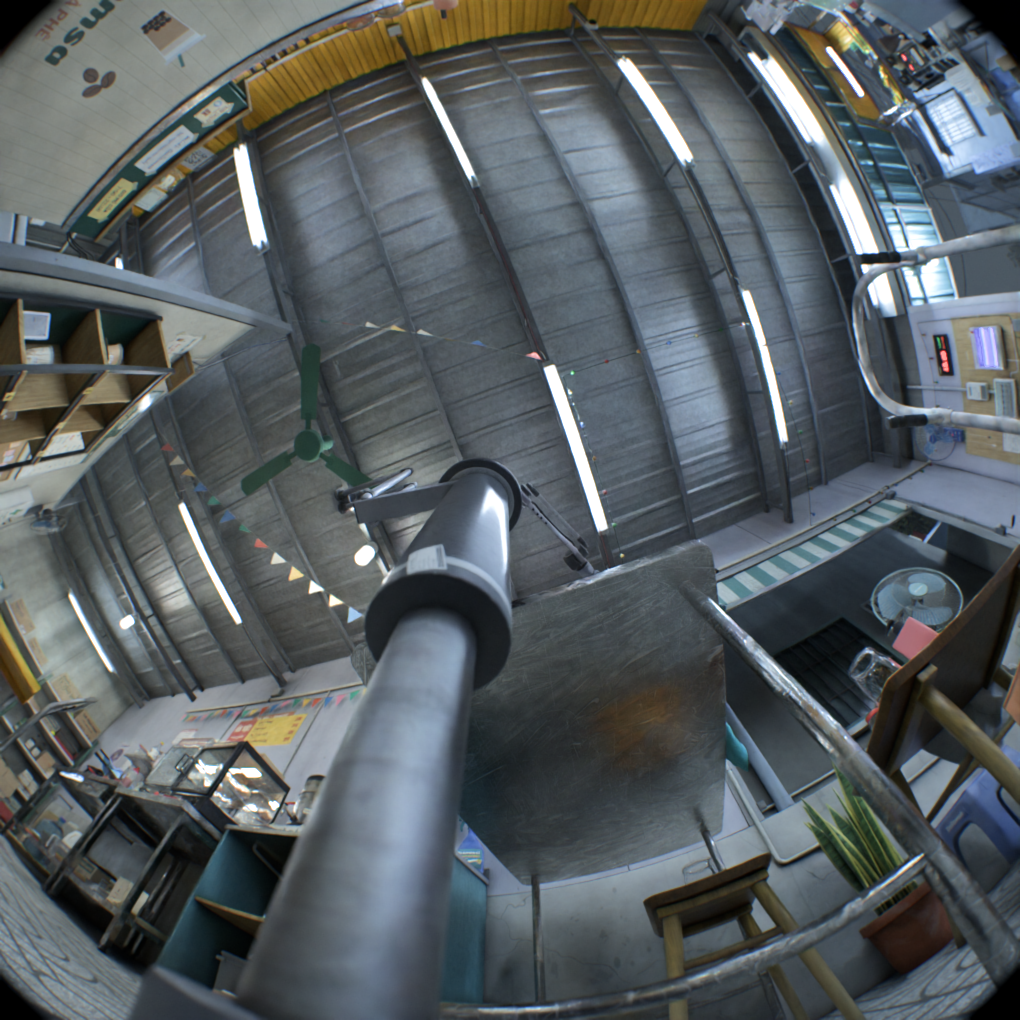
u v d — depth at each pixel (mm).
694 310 2511
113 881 687
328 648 3172
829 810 698
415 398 2658
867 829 502
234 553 2932
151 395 1289
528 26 1613
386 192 2231
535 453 2781
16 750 1398
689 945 571
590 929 736
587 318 2536
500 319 2518
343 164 2129
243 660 3225
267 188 2133
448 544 319
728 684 2450
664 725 668
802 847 690
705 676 636
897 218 1786
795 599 2910
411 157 2151
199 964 424
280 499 2822
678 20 1439
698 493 2863
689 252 2387
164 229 2114
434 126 2071
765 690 2223
